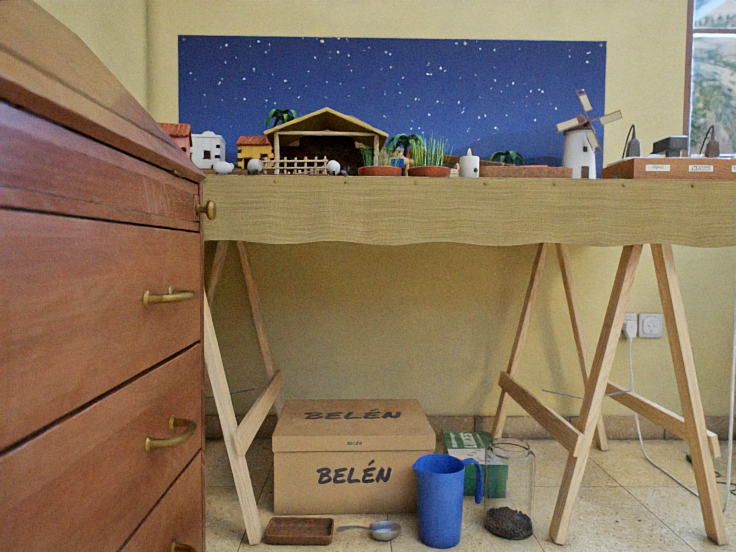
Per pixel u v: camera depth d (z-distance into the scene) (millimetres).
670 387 1746
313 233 1001
